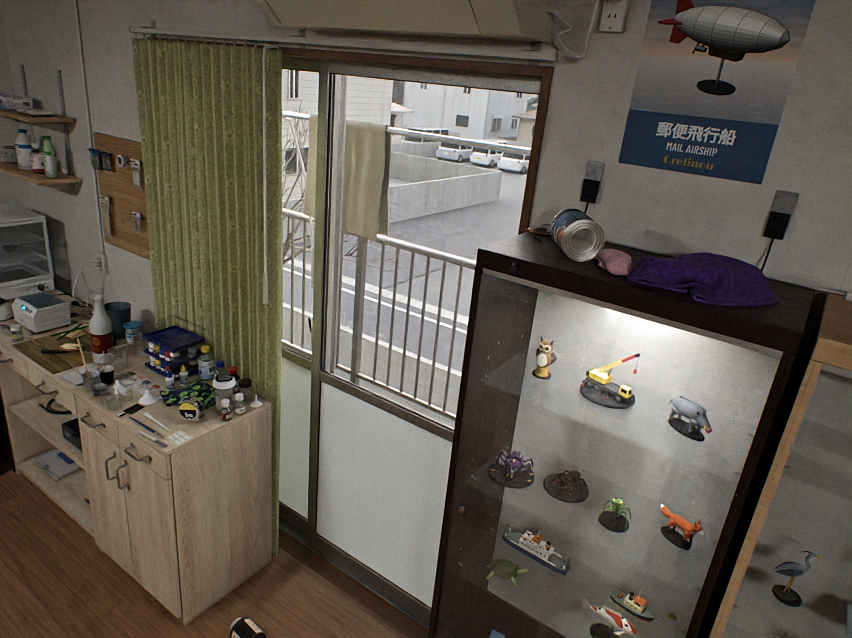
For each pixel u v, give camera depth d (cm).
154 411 211.7
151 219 247.9
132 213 254.8
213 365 234.7
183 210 229.6
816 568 132.2
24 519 262.3
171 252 242.1
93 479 230.4
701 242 131.1
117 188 261.7
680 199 131.4
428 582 225.1
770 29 114.4
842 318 102.3
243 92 193.9
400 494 222.0
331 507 248.5
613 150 137.1
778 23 113.5
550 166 146.8
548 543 164.2
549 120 144.1
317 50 179.0
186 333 243.4
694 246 132.1
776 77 115.8
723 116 122.6
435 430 202.6
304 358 239.0
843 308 107.8
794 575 120.2
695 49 122.5
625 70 131.4
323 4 150.6
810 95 113.5
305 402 246.7
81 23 249.6
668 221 134.0
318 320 222.8
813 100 113.4
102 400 215.2
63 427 253.4
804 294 114.0
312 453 245.1
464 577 170.7
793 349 95.0
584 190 141.6
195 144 214.8
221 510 219.1
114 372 234.7
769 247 122.5
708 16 119.8
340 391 227.1
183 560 210.4
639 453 149.9
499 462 152.2
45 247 299.7
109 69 246.1
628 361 145.5
